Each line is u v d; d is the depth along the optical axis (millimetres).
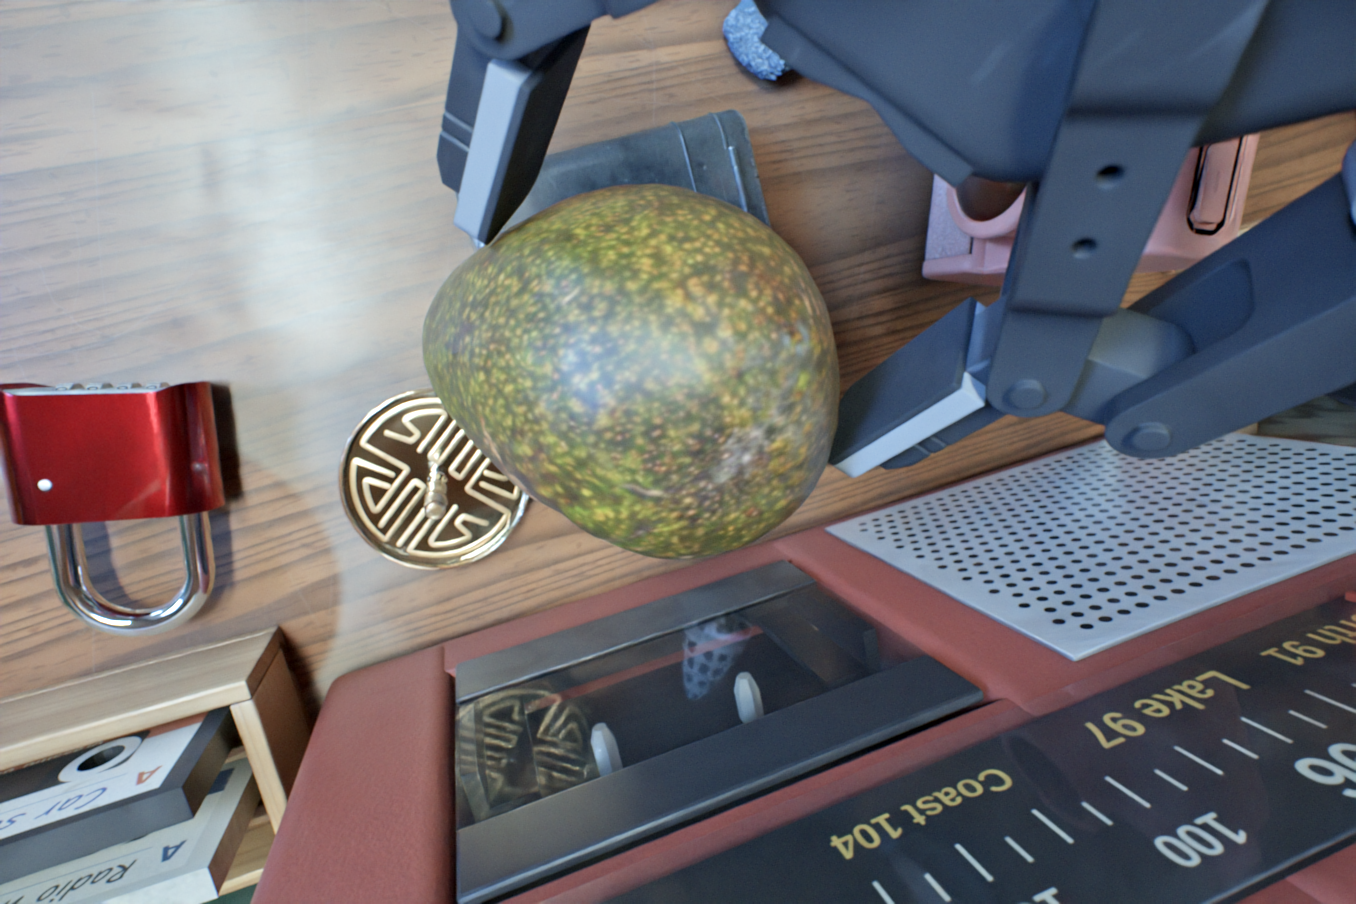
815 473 128
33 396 177
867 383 145
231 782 199
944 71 77
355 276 214
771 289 112
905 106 82
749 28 221
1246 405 95
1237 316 106
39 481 181
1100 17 62
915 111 82
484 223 123
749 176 223
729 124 218
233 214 202
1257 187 308
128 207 195
